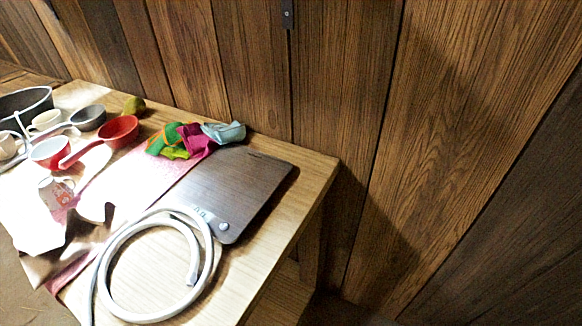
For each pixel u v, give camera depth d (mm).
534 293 570
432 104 447
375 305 1018
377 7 398
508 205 478
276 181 562
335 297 1132
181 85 775
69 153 640
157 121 800
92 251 453
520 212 472
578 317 543
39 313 1062
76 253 435
